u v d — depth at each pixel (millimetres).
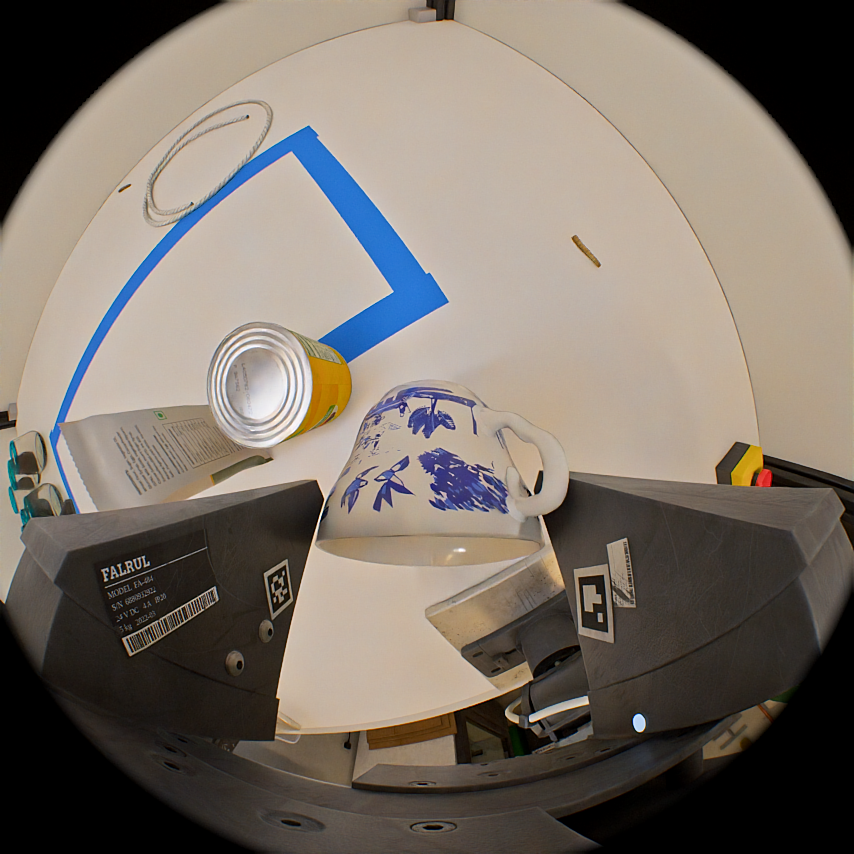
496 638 265
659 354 256
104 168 149
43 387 250
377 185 236
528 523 82
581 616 59
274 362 156
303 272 246
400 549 141
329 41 186
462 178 235
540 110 218
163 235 233
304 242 242
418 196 238
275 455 265
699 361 256
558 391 260
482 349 256
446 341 255
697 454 269
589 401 261
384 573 280
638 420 264
